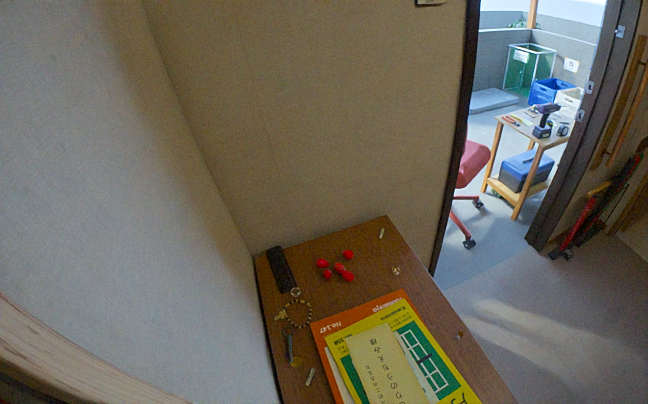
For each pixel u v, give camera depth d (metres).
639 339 0.972
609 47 0.820
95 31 0.203
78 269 0.130
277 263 0.671
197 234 0.371
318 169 0.647
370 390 0.416
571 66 2.901
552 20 4.088
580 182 1.238
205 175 0.518
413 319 0.511
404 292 0.568
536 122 1.598
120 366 0.133
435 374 0.421
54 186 0.128
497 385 0.397
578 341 1.095
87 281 0.135
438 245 1.014
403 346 0.471
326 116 0.573
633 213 1.419
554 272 1.446
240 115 0.514
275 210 0.678
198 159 0.498
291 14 0.434
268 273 0.673
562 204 1.326
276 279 0.651
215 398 0.232
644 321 1.031
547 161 1.768
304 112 0.553
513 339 1.208
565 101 2.736
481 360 0.440
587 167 1.171
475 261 1.630
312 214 0.725
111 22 0.238
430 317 0.529
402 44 0.526
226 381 0.275
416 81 0.588
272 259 0.685
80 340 0.111
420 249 1.009
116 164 0.209
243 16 0.412
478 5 0.503
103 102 0.205
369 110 0.596
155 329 0.188
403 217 0.857
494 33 3.152
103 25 0.220
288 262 0.694
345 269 0.656
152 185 0.272
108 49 0.226
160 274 0.231
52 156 0.131
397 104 0.609
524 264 1.539
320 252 0.707
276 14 0.427
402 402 0.392
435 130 0.689
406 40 0.523
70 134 0.153
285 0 0.417
